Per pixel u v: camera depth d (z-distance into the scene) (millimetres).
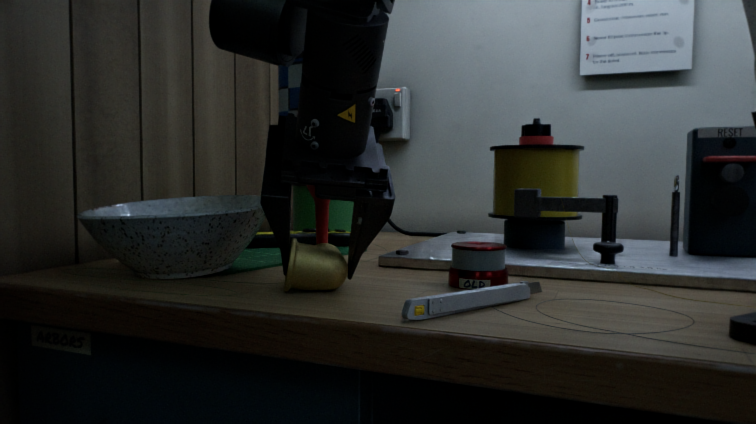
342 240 755
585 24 861
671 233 620
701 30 815
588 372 318
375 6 398
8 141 550
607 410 865
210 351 452
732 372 292
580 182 886
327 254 468
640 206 857
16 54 555
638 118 851
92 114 638
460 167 955
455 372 347
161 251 496
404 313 375
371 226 453
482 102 936
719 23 806
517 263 560
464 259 493
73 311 464
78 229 625
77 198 623
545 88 898
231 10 402
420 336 354
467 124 947
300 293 468
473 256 488
